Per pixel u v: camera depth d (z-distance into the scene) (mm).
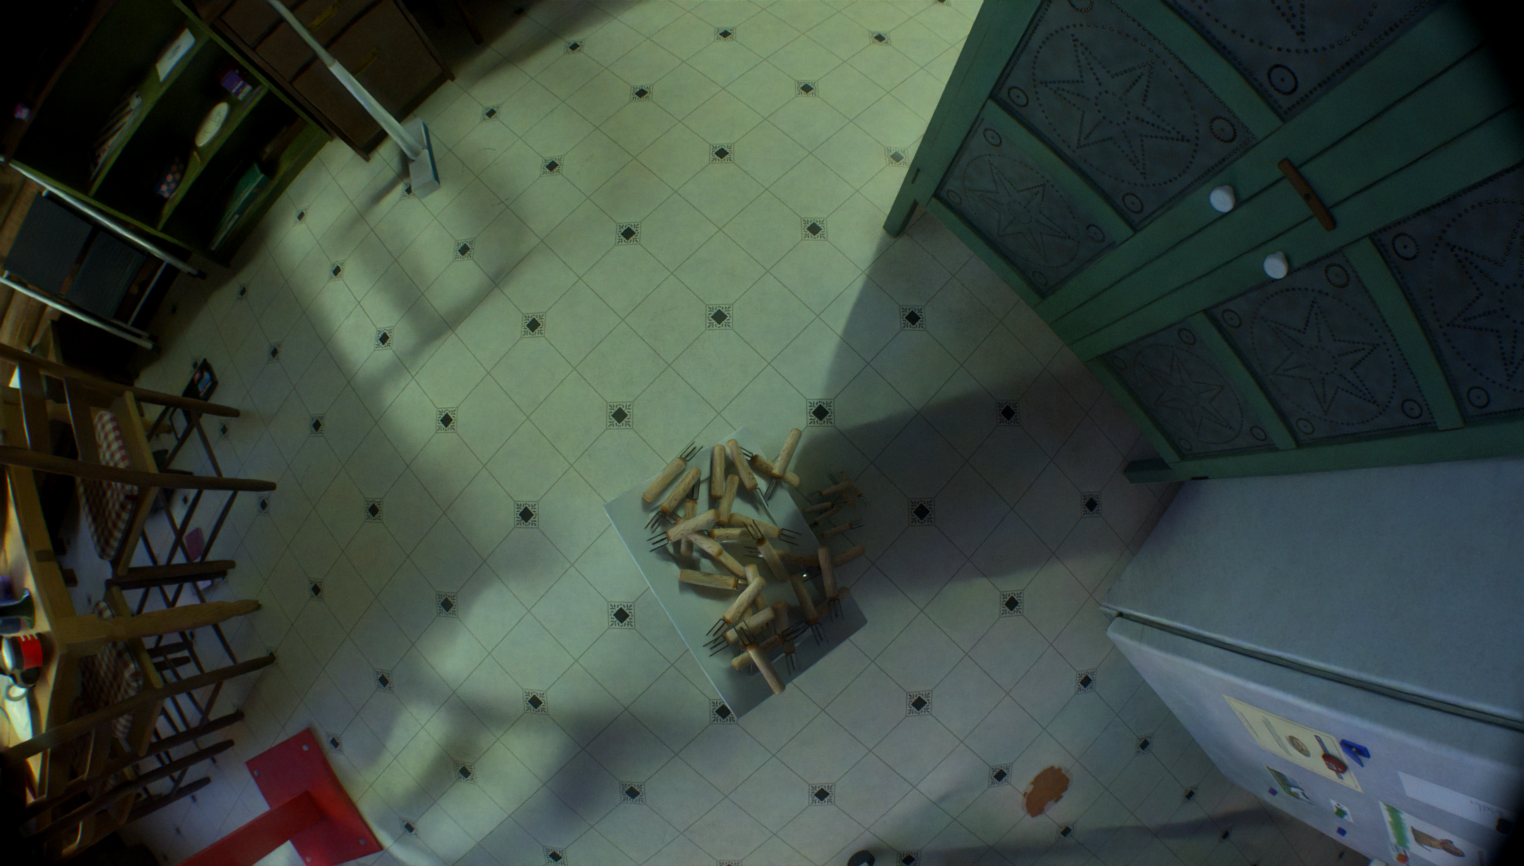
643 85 1356
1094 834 1189
